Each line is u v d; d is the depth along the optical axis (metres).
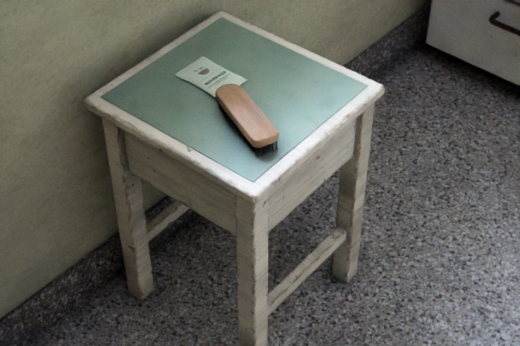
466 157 1.995
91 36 1.402
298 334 1.647
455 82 2.190
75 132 1.475
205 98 1.397
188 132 1.339
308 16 1.857
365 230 1.835
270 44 1.501
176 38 1.563
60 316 1.661
